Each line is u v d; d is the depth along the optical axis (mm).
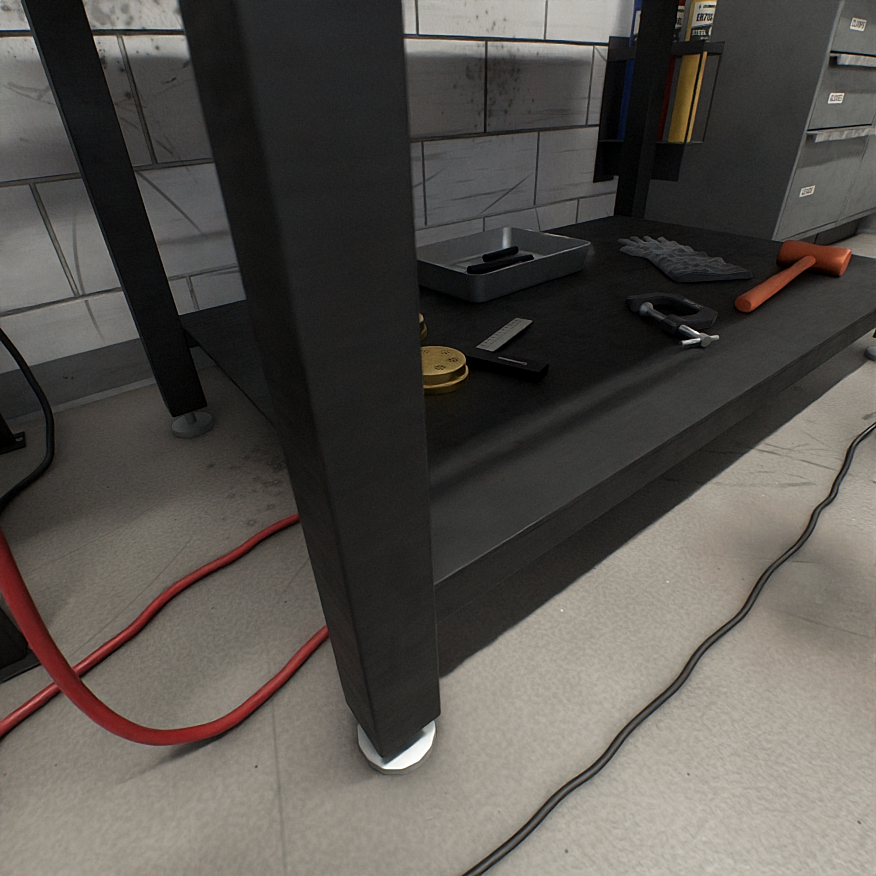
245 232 202
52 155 818
